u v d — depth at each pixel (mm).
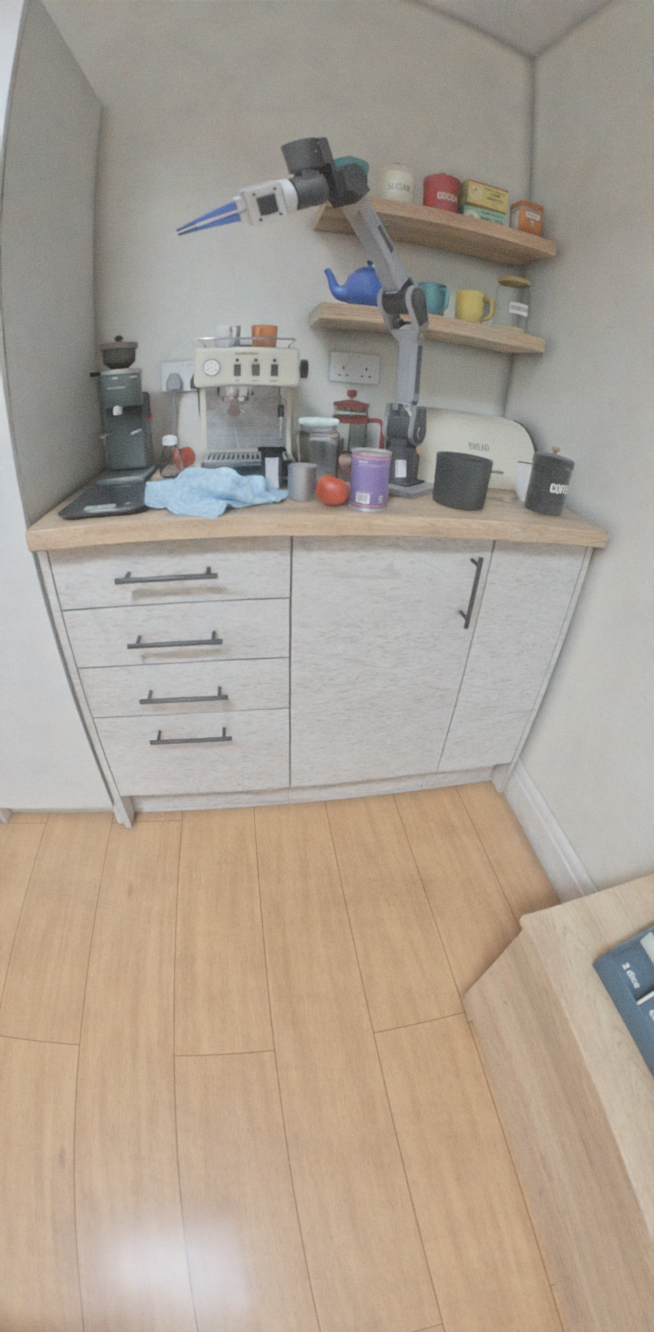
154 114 640
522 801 1342
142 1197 502
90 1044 756
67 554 793
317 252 967
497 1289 347
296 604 943
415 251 989
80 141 570
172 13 413
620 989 503
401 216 782
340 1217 511
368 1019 874
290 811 1371
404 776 1414
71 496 922
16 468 685
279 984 935
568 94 550
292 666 1029
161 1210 487
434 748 1265
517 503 1026
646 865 838
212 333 1058
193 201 829
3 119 305
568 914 646
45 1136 560
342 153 795
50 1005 809
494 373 1224
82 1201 463
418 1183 568
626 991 491
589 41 372
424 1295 356
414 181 776
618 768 948
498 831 1329
